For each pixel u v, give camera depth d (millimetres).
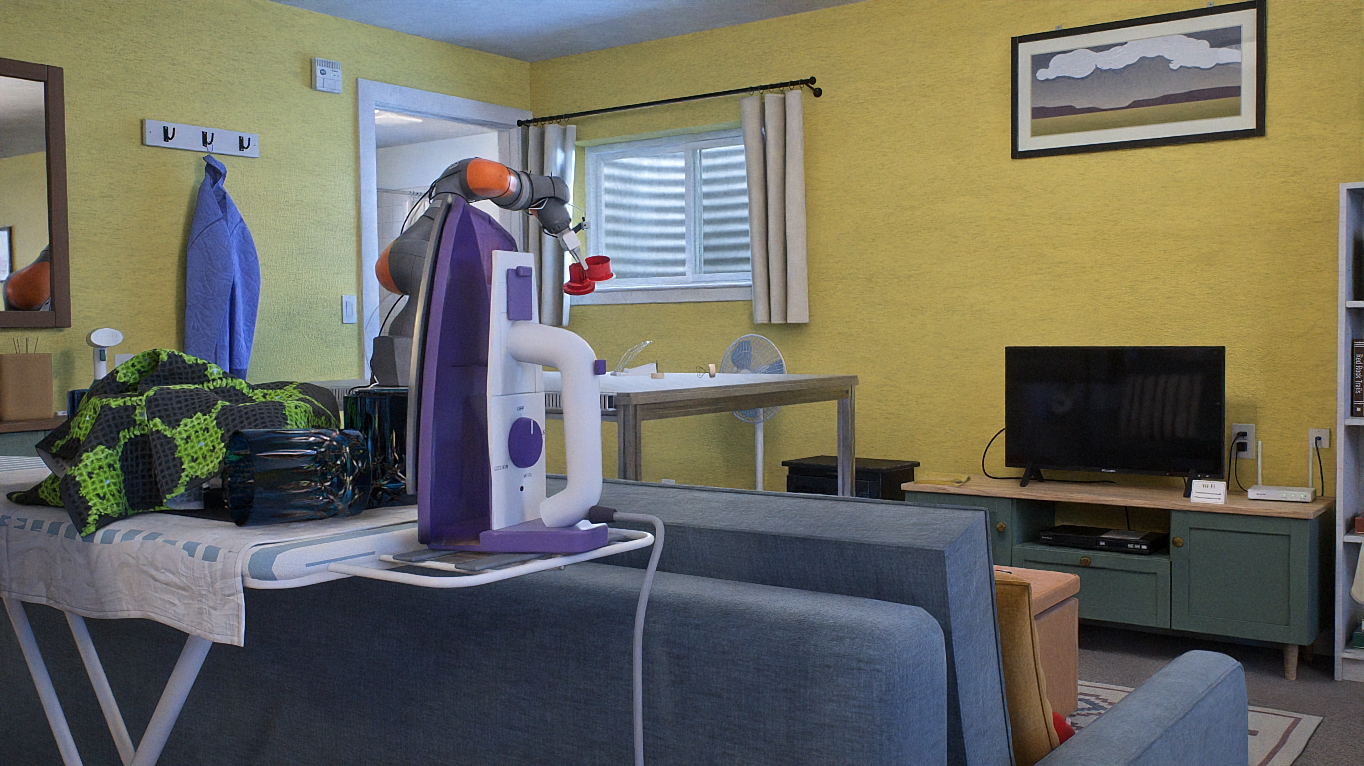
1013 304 4685
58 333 4252
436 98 5563
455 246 1045
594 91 5826
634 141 5901
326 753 1597
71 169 4279
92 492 1104
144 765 1383
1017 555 4252
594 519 1012
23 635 1472
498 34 5481
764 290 5180
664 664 1271
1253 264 4192
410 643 1493
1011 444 4461
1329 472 4083
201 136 4635
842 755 1159
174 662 1794
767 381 3893
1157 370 4156
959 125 4782
